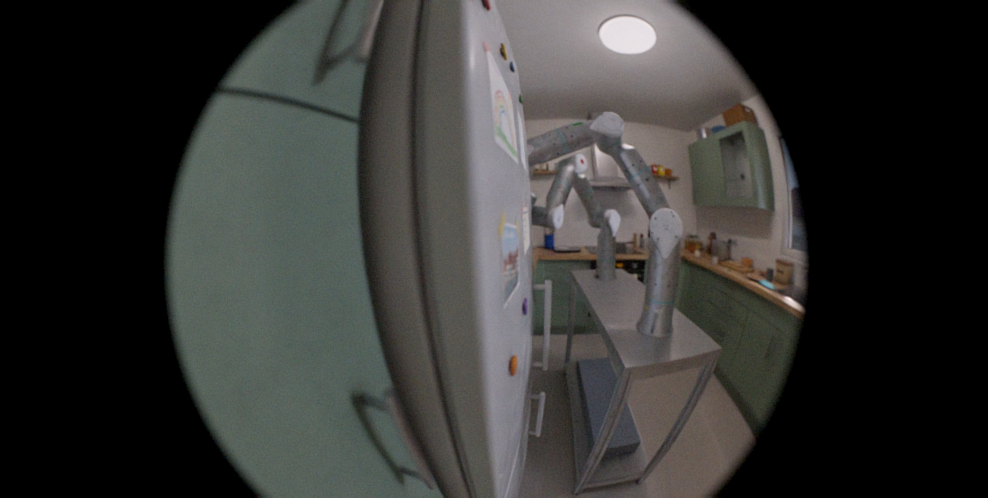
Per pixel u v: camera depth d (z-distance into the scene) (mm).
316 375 122
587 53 1046
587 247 2535
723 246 1375
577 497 684
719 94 825
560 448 1052
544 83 1583
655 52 775
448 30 146
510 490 446
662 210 560
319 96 109
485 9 205
